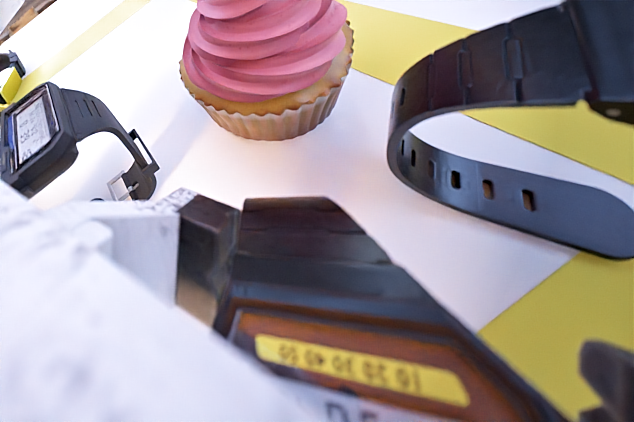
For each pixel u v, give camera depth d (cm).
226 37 8.6
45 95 9.4
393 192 8.0
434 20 10.5
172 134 13.4
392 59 10.3
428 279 6.7
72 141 7.4
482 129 7.9
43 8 95.8
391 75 10.0
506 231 6.5
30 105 9.6
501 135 7.6
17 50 33.5
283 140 10.3
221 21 9.0
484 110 8.1
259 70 8.4
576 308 5.5
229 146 11.5
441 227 7.1
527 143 7.2
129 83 17.8
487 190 7.1
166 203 5.6
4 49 36.5
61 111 8.2
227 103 9.6
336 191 8.7
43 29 33.6
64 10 34.1
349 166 8.9
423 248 7.0
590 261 5.7
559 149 6.9
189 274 5.0
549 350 5.4
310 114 8.9
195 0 20.0
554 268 5.9
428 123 8.6
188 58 11.1
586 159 6.6
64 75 23.1
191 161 11.9
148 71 17.5
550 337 5.4
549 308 5.6
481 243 6.6
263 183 9.9
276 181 9.7
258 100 8.9
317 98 8.3
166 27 19.8
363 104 9.9
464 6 10.3
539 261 6.0
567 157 6.7
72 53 25.0
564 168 6.7
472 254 6.6
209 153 11.7
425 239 7.1
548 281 5.8
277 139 10.3
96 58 22.1
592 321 5.3
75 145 8.0
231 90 9.1
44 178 7.2
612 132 6.6
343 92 10.5
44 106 9.0
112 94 17.9
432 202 7.4
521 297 5.9
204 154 11.8
